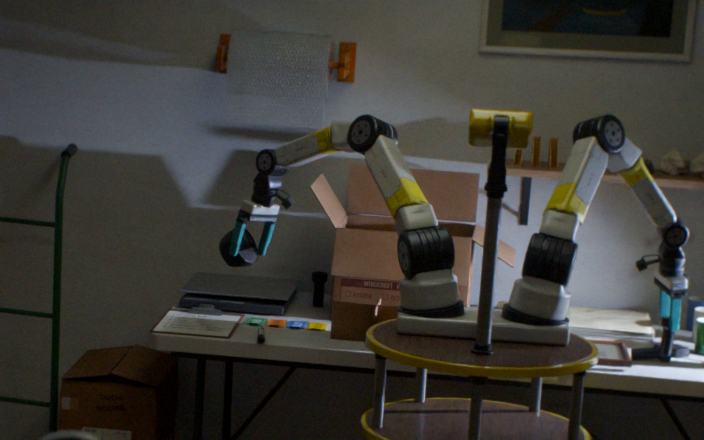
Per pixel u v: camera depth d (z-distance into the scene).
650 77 5.930
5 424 6.453
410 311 4.955
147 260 6.266
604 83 5.952
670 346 5.366
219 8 6.060
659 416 6.151
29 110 6.212
